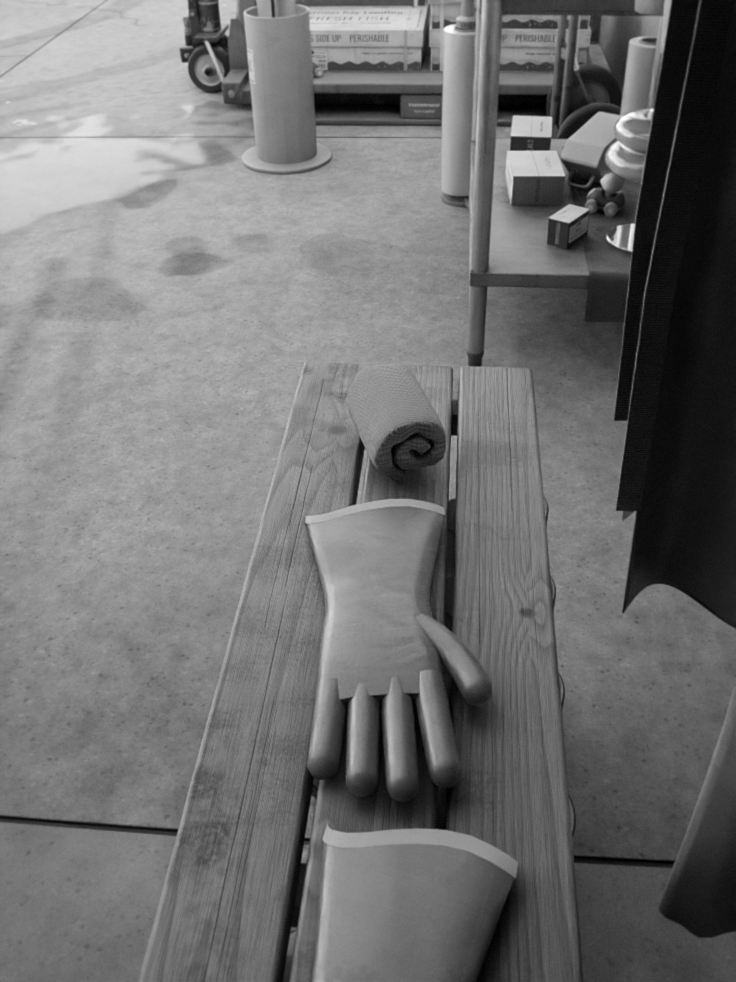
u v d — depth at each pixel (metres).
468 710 0.754
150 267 2.561
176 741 1.352
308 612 0.842
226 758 0.724
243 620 0.837
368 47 3.418
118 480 1.830
